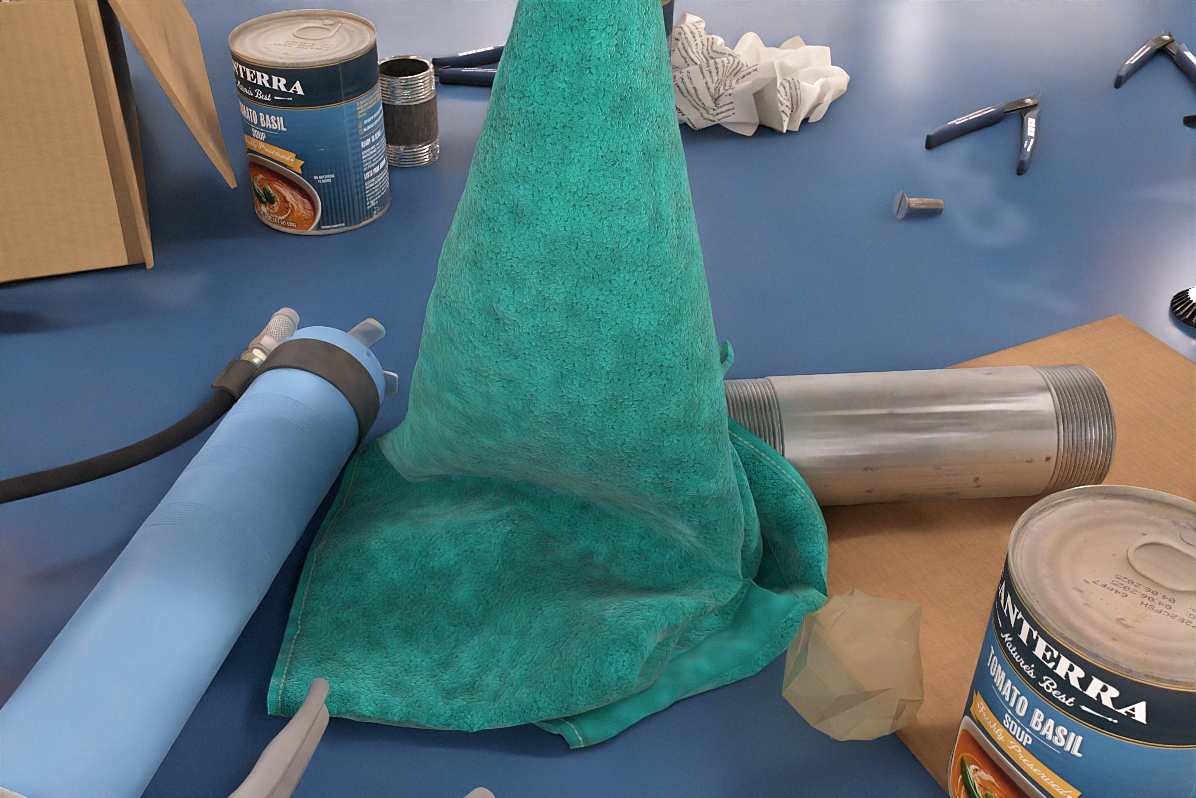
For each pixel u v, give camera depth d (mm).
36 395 669
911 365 701
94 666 446
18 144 679
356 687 499
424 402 512
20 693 441
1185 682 368
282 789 457
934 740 491
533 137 419
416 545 555
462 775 480
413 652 517
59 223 693
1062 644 385
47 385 677
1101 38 1099
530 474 528
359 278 767
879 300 754
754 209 843
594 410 476
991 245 808
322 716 483
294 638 524
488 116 429
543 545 546
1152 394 674
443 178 874
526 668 498
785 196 859
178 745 490
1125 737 386
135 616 466
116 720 437
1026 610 396
